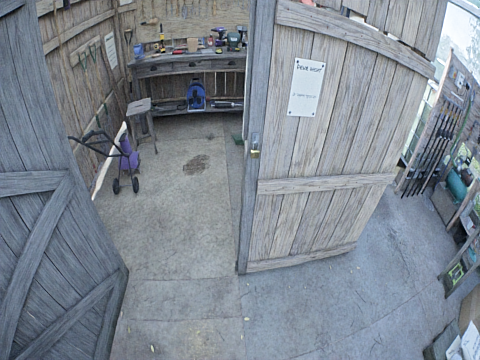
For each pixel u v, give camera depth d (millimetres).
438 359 891
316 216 1320
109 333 1077
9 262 388
